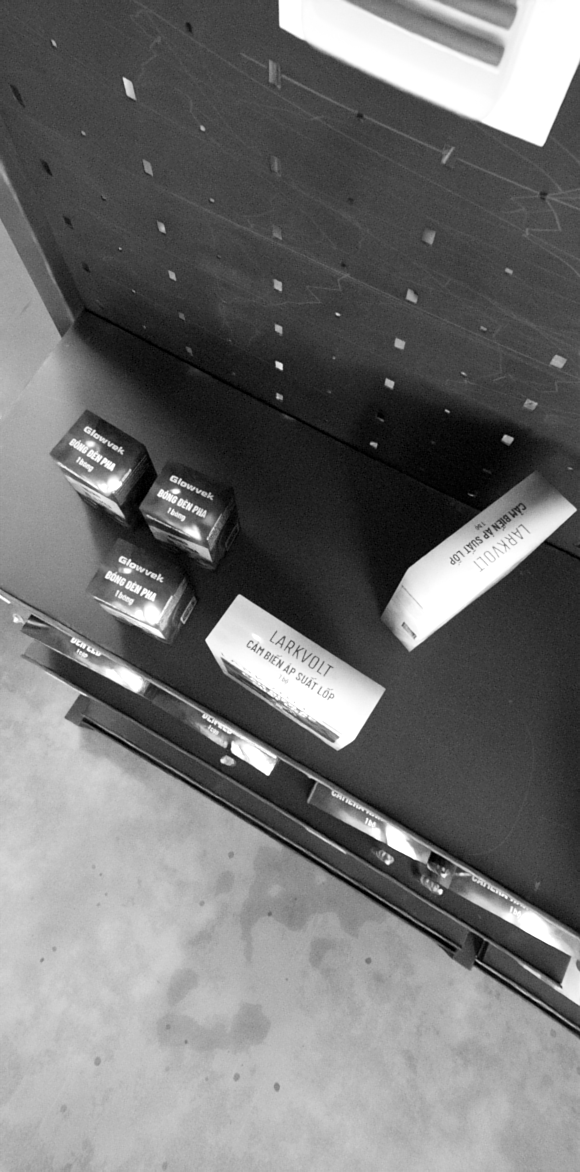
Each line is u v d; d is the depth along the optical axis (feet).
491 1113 4.379
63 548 2.148
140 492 2.038
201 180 1.559
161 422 2.262
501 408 1.692
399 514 2.162
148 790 4.891
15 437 2.254
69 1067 4.468
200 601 2.095
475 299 1.436
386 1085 4.412
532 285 1.337
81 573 2.125
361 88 1.189
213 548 1.950
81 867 4.765
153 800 4.872
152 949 4.624
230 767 3.140
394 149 1.245
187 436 2.247
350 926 4.640
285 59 1.221
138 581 1.789
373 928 4.635
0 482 2.211
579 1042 4.467
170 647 2.058
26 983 4.590
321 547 2.137
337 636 2.059
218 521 1.869
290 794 3.104
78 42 1.446
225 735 2.791
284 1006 4.525
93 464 1.881
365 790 1.939
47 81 1.579
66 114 1.626
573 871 1.878
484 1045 4.461
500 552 1.605
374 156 1.277
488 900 2.647
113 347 2.339
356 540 2.141
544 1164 4.331
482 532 1.619
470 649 2.042
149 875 4.743
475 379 1.648
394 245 1.424
